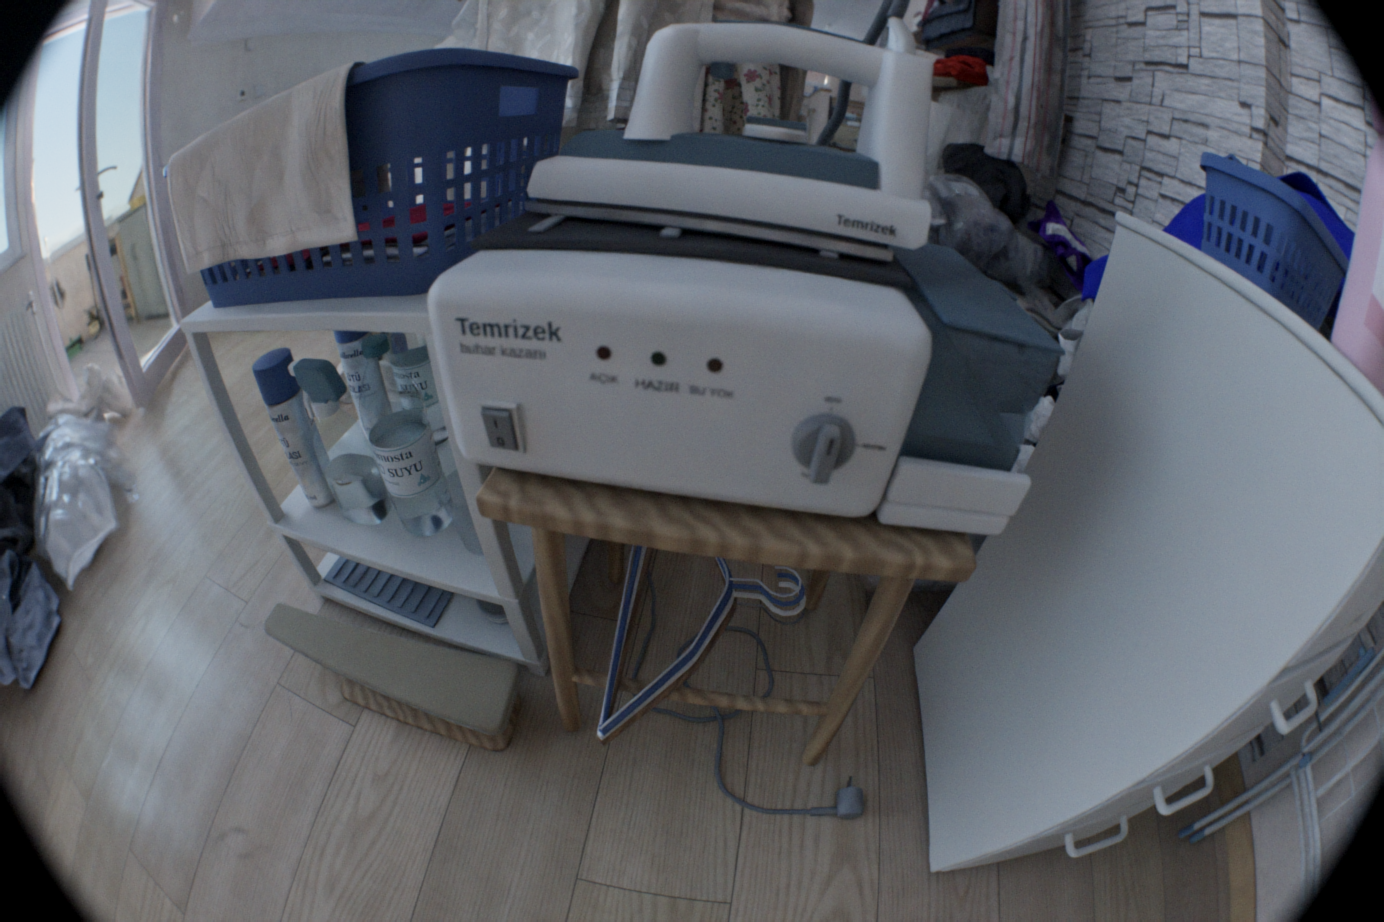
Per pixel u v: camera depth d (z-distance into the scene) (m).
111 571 0.575
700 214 0.296
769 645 0.741
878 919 0.390
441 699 0.516
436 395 0.715
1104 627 0.298
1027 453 0.736
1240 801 0.239
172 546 0.701
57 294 1.388
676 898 0.428
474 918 0.366
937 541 0.319
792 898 0.427
